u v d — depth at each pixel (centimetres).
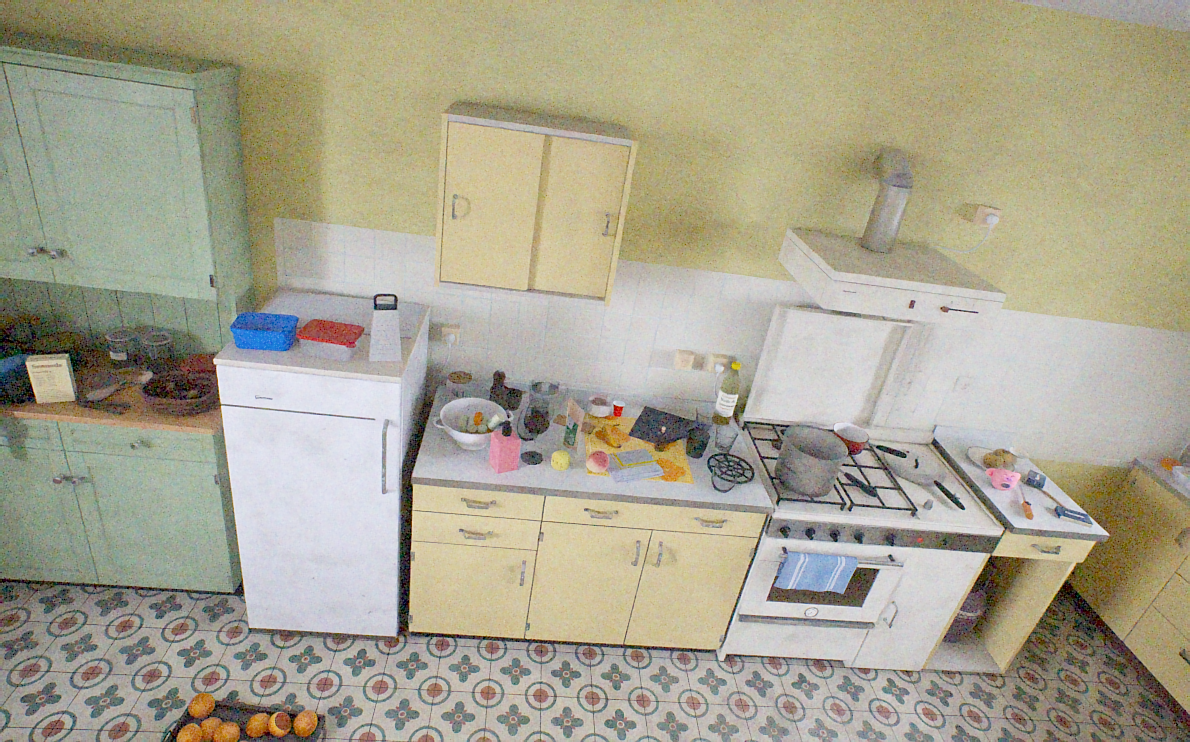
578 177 209.9
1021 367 281.9
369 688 242.7
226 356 197.7
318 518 225.5
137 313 248.8
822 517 236.4
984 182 243.4
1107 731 274.4
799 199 242.9
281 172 229.0
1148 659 294.7
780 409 276.4
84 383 234.6
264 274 245.7
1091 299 268.3
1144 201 250.0
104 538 243.9
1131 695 293.0
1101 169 243.4
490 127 199.6
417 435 256.2
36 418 217.6
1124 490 313.9
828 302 211.0
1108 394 291.0
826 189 241.7
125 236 207.1
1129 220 253.2
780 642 268.5
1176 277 265.7
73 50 188.7
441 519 229.9
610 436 249.5
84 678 230.5
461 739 231.1
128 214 204.0
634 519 234.3
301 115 220.8
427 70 216.4
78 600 256.9
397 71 216.1
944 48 221.2
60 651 237.9
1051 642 313.9
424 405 268.2
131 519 241.2
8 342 238.7
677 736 244.0
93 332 251.4
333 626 250.0
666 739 242.4
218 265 216.0
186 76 183.3
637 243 247.7
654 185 237.9
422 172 231.6
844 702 267.5
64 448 225.5
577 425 237.9
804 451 253.7
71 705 221.9
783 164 236.7
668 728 246.3
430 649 261.1
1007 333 273.8
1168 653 286.5
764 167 236.9
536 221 215.8
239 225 228.6
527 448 240.5
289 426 207.9
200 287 215.4
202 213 204.3
